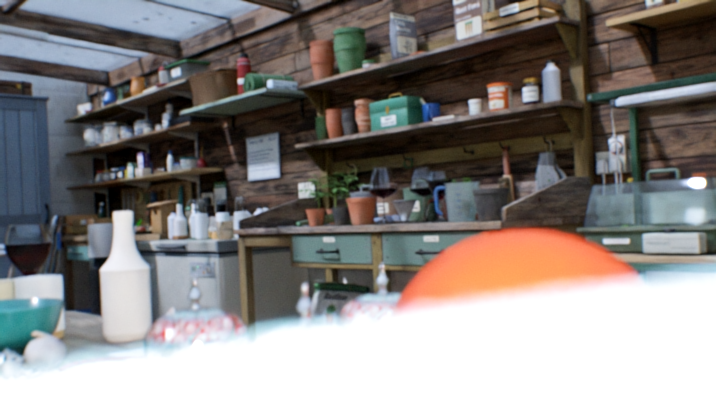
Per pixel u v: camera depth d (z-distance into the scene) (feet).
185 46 17.337
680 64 8.731
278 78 13.949
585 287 1.500
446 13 11.424
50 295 4.030
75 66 20.078
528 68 10.325
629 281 1.572
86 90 21.818
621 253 7.846
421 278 1.700
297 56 14.287
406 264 9.375
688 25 8.647
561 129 9.962
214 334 2.274
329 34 13.547
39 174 19.225
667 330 0.442
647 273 9.119
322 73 12.893
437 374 0.332
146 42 17.056
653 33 8.946
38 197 19.209
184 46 17.372
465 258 1.630
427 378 0.328
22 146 18.996
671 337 0.444
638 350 0.422
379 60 12.398
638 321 0.434
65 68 19.894
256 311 12.925
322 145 12.904
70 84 21.525
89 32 16.179
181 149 17.818
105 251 13.913
